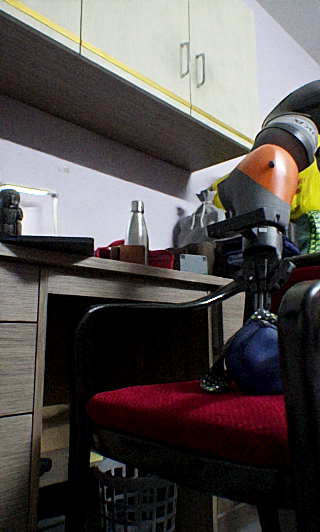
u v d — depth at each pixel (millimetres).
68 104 1472
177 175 2016
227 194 898
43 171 1489
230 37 1772
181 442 572
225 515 1175
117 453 658
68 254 846
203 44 1618
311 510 433
